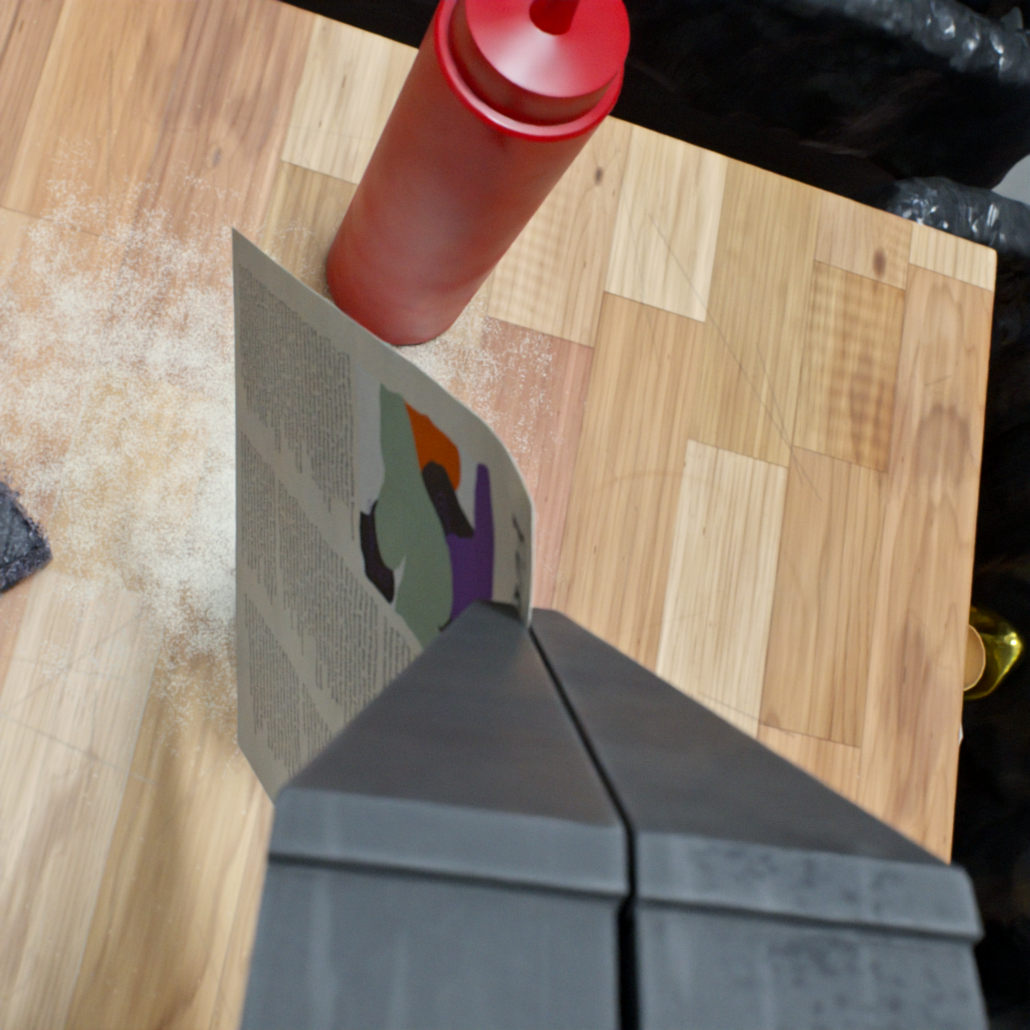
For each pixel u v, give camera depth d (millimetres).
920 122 864
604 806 108
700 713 143
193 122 530
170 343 507
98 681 473
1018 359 856
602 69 378
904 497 587
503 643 163
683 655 540
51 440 487
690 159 595
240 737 410
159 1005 455
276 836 98
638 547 545
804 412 582
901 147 886
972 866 848
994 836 852
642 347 566
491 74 371
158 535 490
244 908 470
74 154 513
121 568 484
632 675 157
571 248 567
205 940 464
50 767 462
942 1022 99
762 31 801
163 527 491
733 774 122
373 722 121
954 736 568
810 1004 98
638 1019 96
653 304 572
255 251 338
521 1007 94
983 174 874
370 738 116
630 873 103
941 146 867
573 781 113
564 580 532
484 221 432
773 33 801
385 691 132
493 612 182
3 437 482
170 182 522
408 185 431
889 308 608
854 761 552
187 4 541
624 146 586
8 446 481
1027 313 792
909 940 103
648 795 112
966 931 102
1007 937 803
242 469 377
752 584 556
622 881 100
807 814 114
